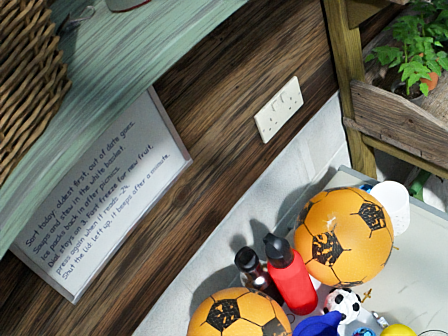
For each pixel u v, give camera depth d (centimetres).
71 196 72.6
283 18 97.4
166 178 90.9
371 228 102.9
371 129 132.5
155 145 84.4
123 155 78.8
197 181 100.4
